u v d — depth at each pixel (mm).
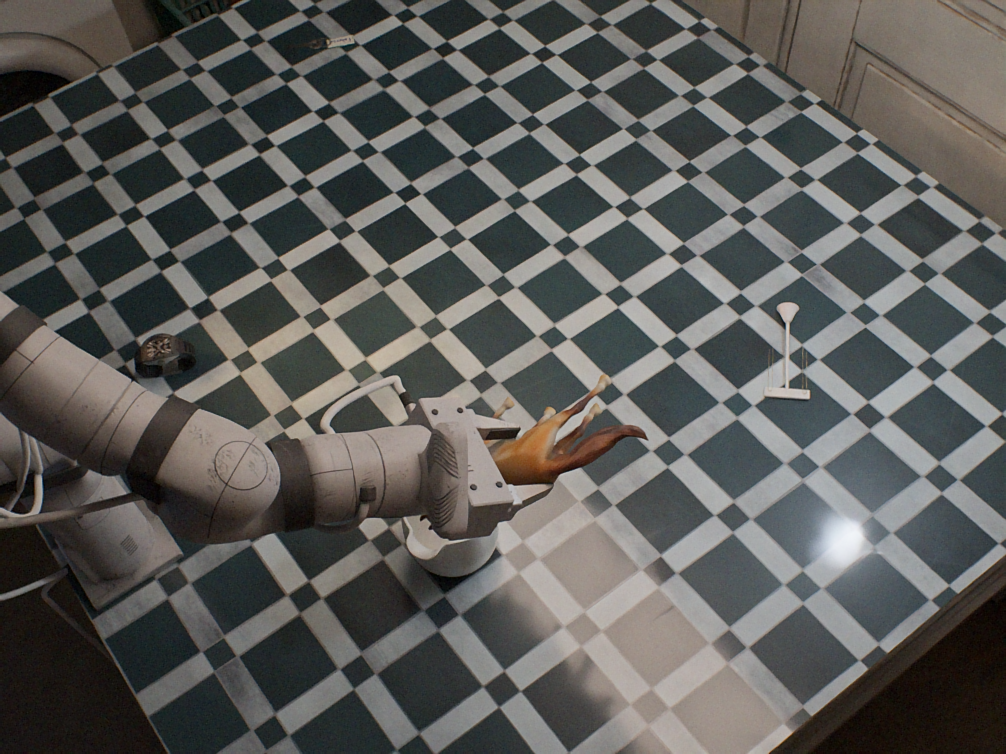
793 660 1240
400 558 1336
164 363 1459
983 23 1526
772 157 1664
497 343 1503
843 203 1606
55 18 2121
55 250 1642
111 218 1671
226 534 797
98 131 1779
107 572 1310
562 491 1373
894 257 1546
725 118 1715
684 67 1783
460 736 1214
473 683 1246
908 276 1527
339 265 1595
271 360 1509
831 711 1739
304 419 1453
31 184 1721
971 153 1682
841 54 1779
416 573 1324
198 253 1623
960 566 1290
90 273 1613
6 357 727
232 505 757
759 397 1432
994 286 1509
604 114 1734
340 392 1473
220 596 1321
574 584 1305
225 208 1669
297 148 1731
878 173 1634
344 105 1779
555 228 1610
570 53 1817
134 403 759
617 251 1580
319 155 1720
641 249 1579
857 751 1907
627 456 1395
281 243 1624
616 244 1587
